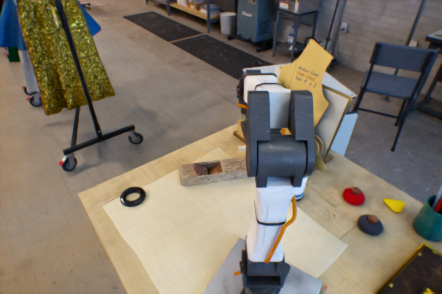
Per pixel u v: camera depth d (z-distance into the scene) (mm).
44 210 2000
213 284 669
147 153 2462
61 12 1744
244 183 930
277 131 750
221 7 5371
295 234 781
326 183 927
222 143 1092
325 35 3895
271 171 415
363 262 718
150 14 5843
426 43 3009
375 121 2803
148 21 5463
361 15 3425
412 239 766
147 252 744
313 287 662
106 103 3120
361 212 836
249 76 589
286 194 446
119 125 2793
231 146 1078
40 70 2127
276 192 443
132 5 6454
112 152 2478
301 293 652
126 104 3099
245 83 592
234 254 727
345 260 722
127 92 3307
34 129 2756
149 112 2969
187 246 756
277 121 451
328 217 824
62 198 2083
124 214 839
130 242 767
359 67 3682
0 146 2559
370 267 707
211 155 1038
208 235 781
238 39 4215
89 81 2382
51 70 2213
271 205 460
